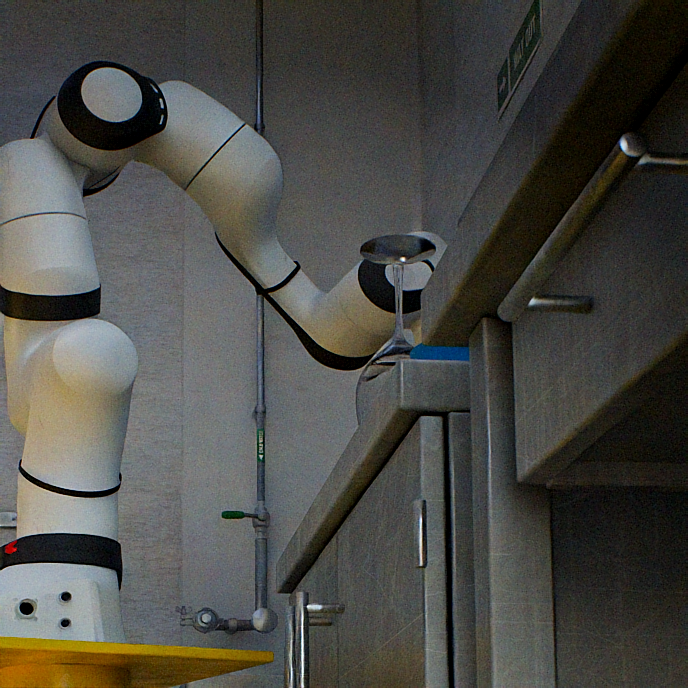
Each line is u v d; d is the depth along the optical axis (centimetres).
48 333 179.8
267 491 399.4
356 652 136.9
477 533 96.9
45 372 169.0
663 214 66.4
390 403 113.0
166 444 398.7
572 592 109.3
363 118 416.5
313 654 165.3
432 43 404.3
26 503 173.1
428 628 108.1
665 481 90.1
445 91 388.1
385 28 420.9
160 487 396.9
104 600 170.2
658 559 110.2
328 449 402.6
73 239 176.0
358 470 128.0
